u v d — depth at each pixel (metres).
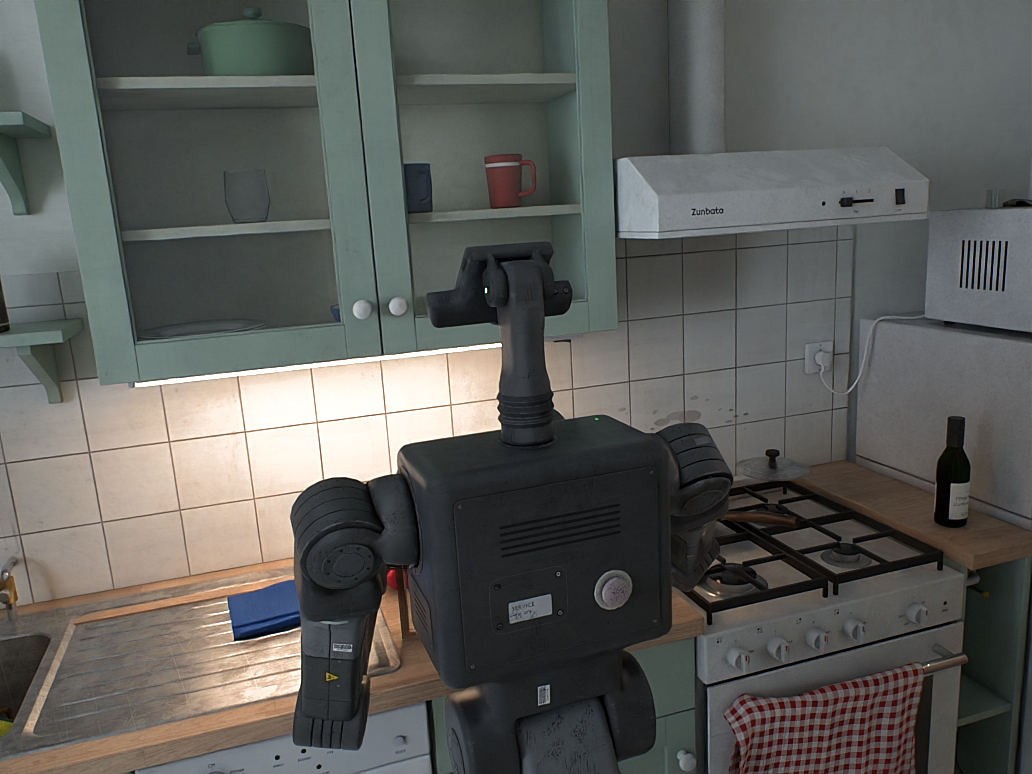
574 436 0.955
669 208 1.442
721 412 2.092
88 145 1.277
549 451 0.902
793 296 2.094
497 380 1.885
